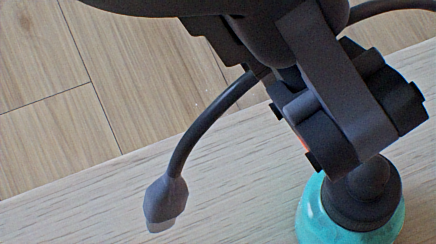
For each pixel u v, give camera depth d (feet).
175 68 5.213
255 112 1.898
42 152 5.006
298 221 1.762
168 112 5.119
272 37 0.684
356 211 1.615
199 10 0.639
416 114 0.726
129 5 0.633
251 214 1.823
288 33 0.704
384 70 0.756
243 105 5.154
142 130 5.076
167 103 5.137
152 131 5.076
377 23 5.370
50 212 1.806
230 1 0.636
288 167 1.860
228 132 1.880
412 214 1.838
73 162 4.994
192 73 5.207
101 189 1.827
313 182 1.718
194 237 1.802
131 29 5.285
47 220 1.800
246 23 0.674
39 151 5.007
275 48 0.690
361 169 1.563
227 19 0.762
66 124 5.068
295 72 0.882
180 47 5.259
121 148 5.034
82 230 1.796
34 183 4.944
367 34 5.342
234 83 1.063
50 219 1.801
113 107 5.115
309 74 0.716
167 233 1.802
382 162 1.566
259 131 1.884
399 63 1.952
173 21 5.314
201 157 1.859
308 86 0.774
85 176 1.835
